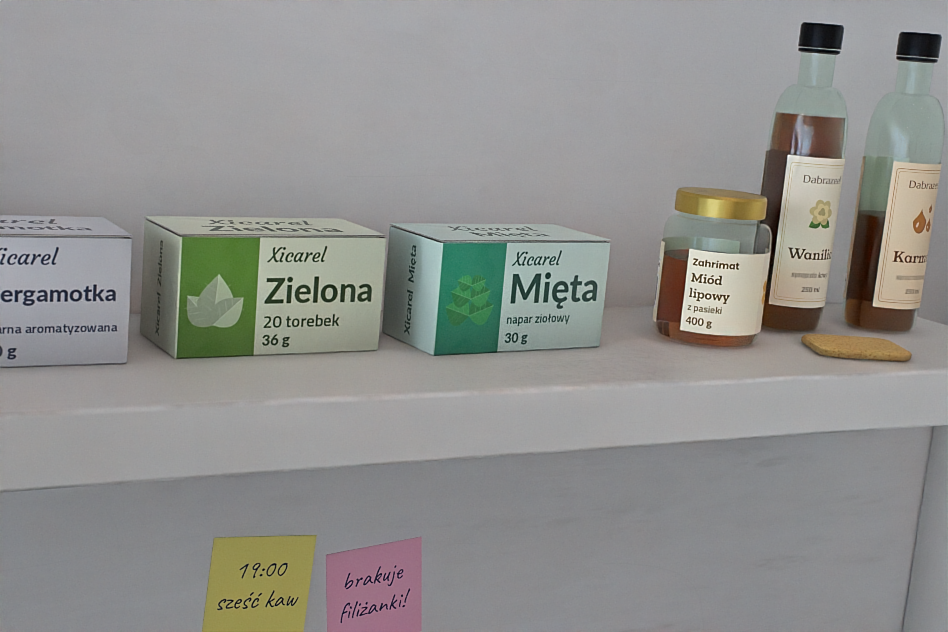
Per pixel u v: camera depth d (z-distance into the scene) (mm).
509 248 877
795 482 1220
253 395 739
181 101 903
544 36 1014
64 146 875
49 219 797
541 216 1045
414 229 886
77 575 937
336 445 755
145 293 844
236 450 729
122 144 891
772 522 1217
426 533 1057
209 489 968
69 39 863
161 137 902
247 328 819
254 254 811
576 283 911
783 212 1025
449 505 1061
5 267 740
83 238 755
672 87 1075
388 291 908
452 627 1086
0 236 736
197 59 902
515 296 887
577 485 1112
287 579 1010
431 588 1069
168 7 886
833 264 1188
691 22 1070
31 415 677
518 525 1094
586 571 1135
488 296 877
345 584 1033
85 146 881
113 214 898
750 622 1230
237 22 909
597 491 1123
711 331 955
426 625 1074
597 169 1059
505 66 1005
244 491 980
